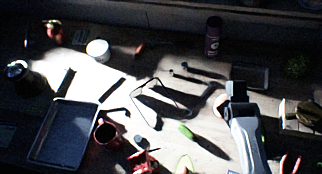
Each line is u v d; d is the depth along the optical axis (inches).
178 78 41.46
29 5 51.30
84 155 36.25
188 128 35.72
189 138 35.13
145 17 45.81
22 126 39.70
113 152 36.06
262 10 30.90
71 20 51.23
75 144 37.20
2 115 41.12
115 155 35.80
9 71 38.22
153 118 38.18
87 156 36.13
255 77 40.04
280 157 33.42
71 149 36.86
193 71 41.88
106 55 43.69
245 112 23.58
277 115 36.47
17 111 40.48
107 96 41.02
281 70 40.30
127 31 48.10
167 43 44.65
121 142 35.81
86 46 47.14
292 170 32.44
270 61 41.39
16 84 39.69
